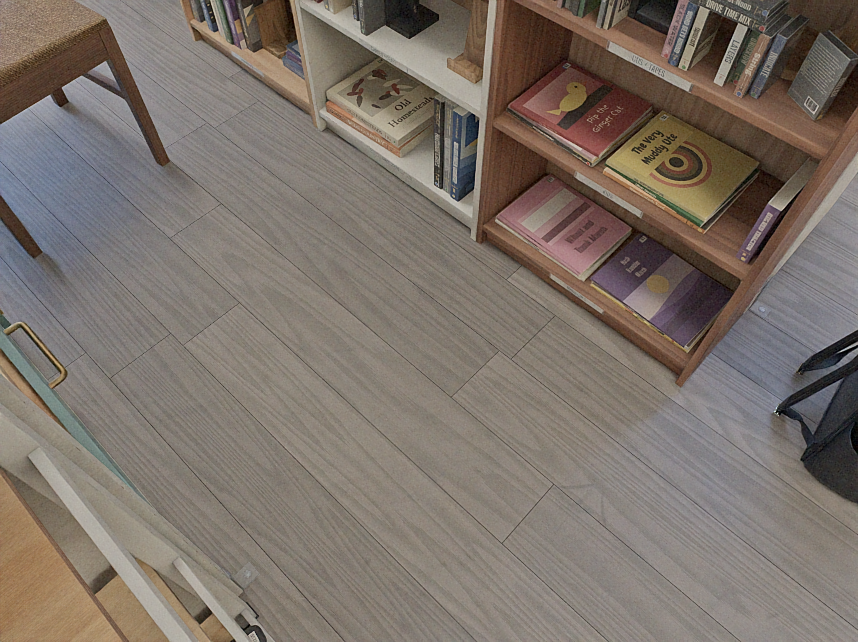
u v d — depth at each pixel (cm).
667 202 134.5
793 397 153.9
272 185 200.5
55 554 53.5
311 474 152.4
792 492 149.7
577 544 143.8
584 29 118.6
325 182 201.1
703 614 136.3
